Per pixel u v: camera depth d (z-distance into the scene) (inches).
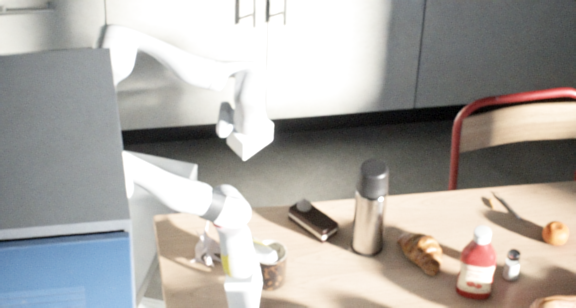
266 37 196.44
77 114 103.37
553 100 214.36
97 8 189.66
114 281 98.57
